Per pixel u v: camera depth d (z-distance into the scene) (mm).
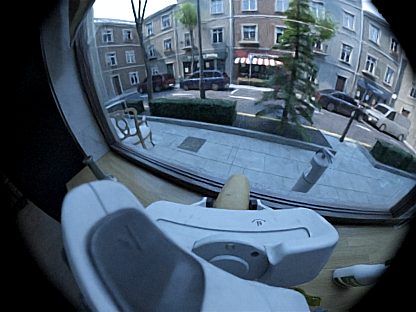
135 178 533
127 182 508
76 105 433
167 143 2277
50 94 302
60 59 231
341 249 185
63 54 233
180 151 2062
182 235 80
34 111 218
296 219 87
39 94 225
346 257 152
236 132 2444
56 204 384
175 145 2211
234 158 1869
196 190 478
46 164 341
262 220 96
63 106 352
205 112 2714
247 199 165
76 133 472
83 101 472
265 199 378
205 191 452
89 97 474
